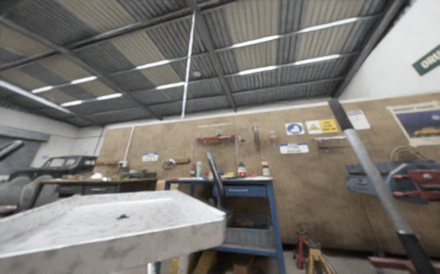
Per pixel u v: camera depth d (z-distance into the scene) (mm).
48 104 7857
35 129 8952
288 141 1779
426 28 3138
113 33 4646
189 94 7401
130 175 1819
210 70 5951
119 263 313
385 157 1474
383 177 994
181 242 375
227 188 1190
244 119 2053
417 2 3232
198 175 1613
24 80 6681
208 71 5964
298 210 1478
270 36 4595
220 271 1131
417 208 1272
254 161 1784
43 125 9307
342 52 5067
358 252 1364
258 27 4402
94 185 1664
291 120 1876
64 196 5341
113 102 8171
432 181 722
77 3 3691
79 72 6165
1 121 7811
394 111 1620
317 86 6643
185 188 1864
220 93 7235
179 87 6895
